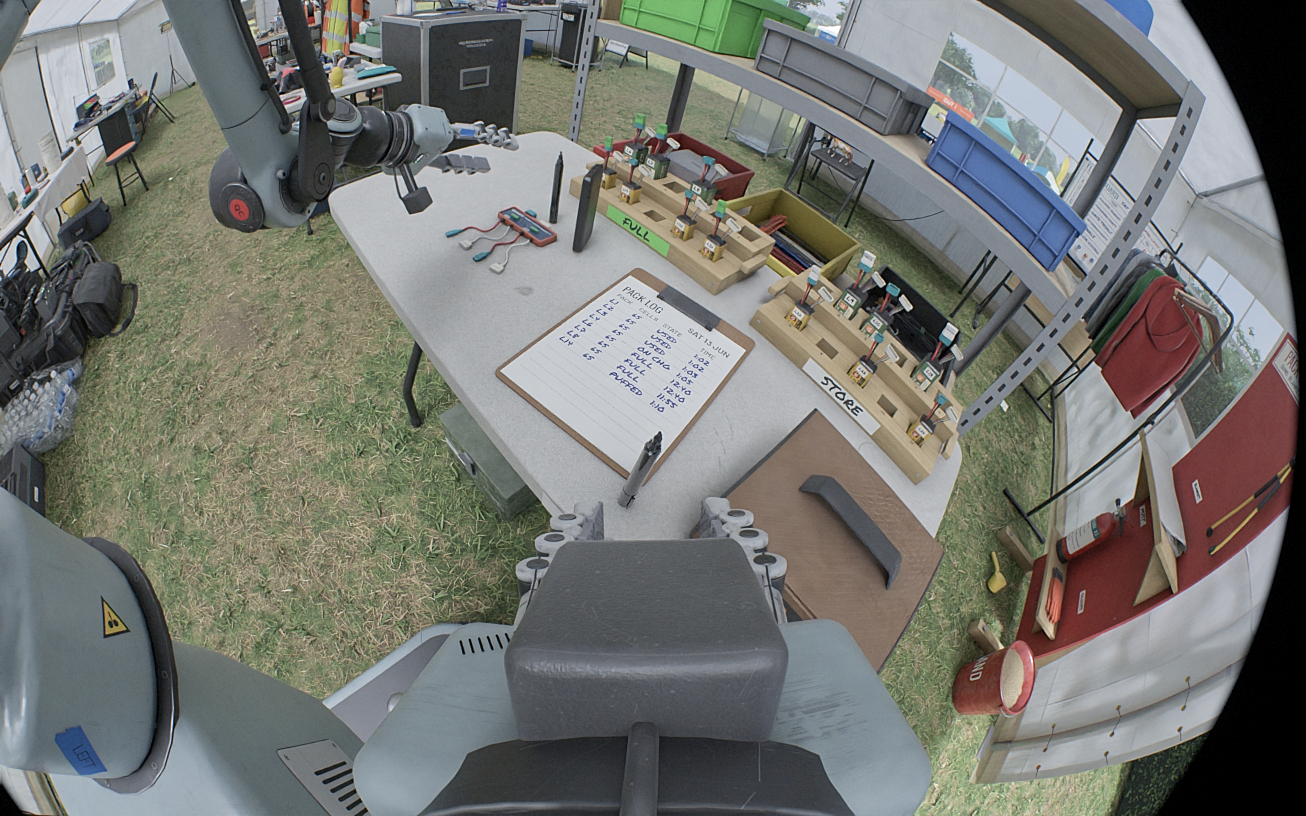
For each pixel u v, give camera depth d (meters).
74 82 1.427
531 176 0.876
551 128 2.805
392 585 1.022
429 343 0.572
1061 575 0.896
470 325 0.598
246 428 1.193
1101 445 1.255
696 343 0.633
